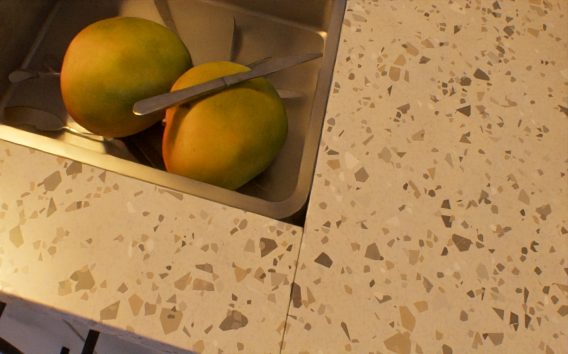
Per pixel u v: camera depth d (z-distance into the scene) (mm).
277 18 740
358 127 437
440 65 475
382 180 416
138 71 545
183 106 519
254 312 360
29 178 393
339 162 420
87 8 723
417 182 418
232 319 357
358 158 423
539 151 441
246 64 700
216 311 359
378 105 449
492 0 519
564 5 524
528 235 404
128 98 544
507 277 387
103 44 540
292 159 639
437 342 361
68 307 352
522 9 517
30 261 364
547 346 366
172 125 522
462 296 378
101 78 531
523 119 455
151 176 404
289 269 376
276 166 633
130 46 546
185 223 386
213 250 378
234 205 398
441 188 417
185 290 364
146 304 357
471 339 364
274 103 561
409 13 502
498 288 383
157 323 352
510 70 479
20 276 359
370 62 470
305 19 731
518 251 397
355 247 388
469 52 485
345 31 485
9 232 372
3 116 635
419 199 411
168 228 383
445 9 508
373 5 503
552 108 463
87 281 361
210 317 357
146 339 353
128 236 378
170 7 736
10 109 638
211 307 360
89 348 437
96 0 731
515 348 364
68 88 538
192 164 517
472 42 491
